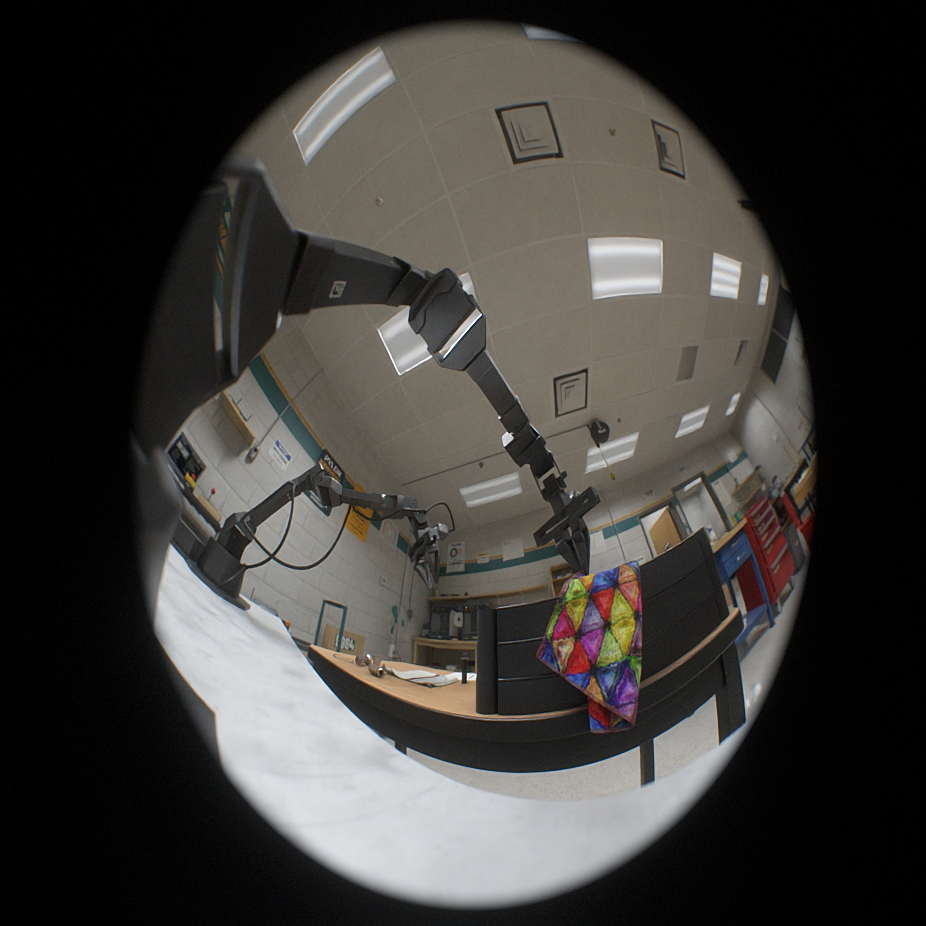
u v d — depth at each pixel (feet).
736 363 3.749
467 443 9.032
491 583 10.917
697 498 12.018
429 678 1.225
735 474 5.365
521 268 4.608
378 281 0.437
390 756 0.218
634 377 6.364
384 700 0.662
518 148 2.316
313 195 2.271
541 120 1.541
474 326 0.829
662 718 0.248
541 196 3.140
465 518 13.143
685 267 2.819
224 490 2.187
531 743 0.460
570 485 10.960
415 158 2.442
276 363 4.077
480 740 0.529
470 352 0.901
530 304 5.294
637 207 2.413
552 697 0.528
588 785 0.987
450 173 2.853
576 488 11.157
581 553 0.930
